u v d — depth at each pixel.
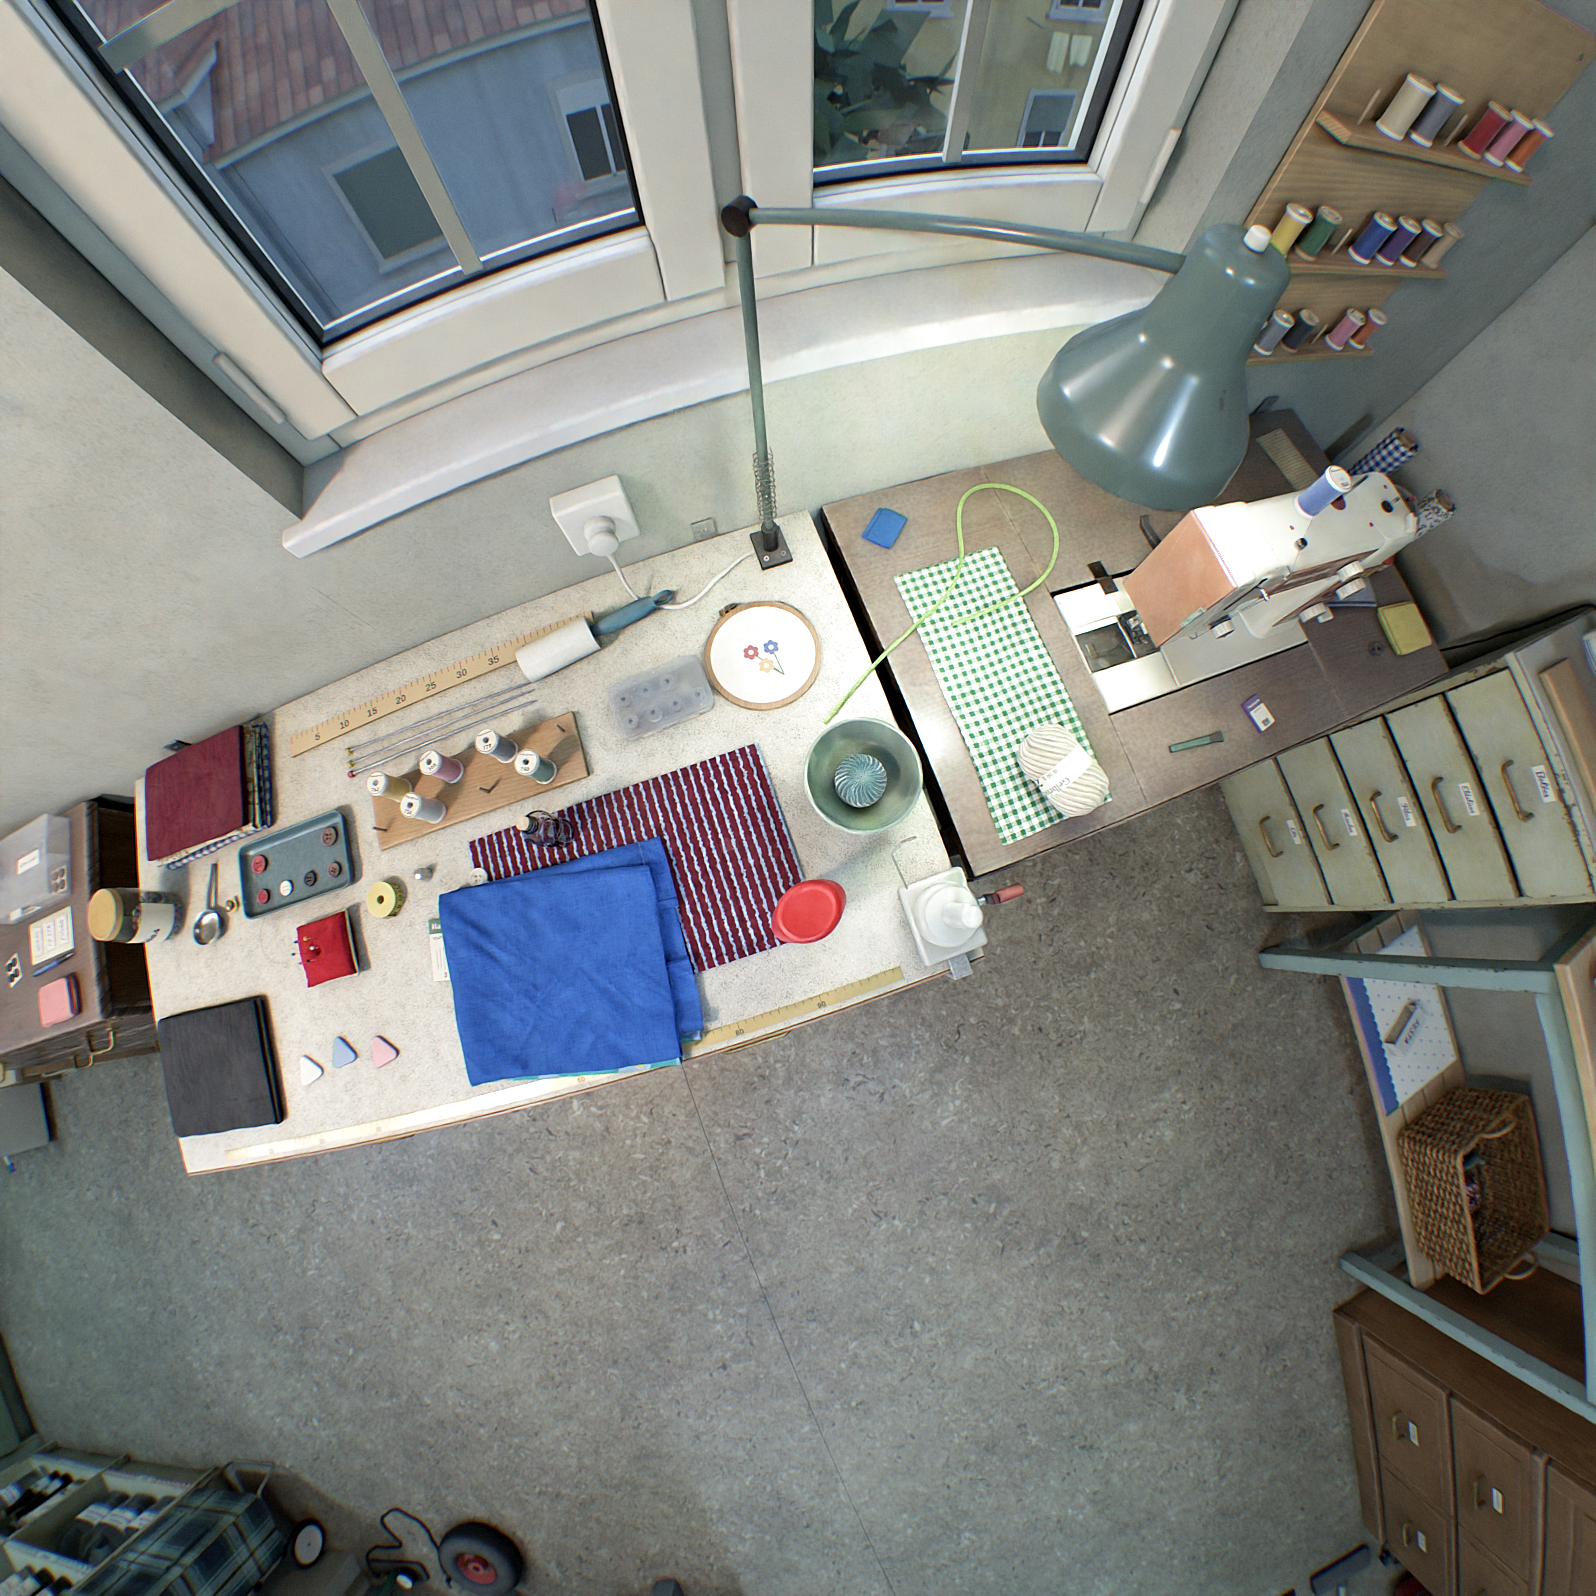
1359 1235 1.140
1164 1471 1.023
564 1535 1.027
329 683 0.736
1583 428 0.558
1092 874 1.392
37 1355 1.058
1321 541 0.484
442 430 0.492
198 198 0.249
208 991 0.643
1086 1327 1.144
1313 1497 0.947
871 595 0.734
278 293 0.340
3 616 0.370
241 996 0.642
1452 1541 0.596
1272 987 1.310
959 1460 1.072
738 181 0.391
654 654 0.725
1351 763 0.971
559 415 0.489
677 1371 1.152
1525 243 0.454
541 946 0.633
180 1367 1.101
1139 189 0.440
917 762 0.617
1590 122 0.264
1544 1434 0.496
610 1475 1.078
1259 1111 1.242
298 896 0.667
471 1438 1.097
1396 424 0.891
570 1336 1.174
